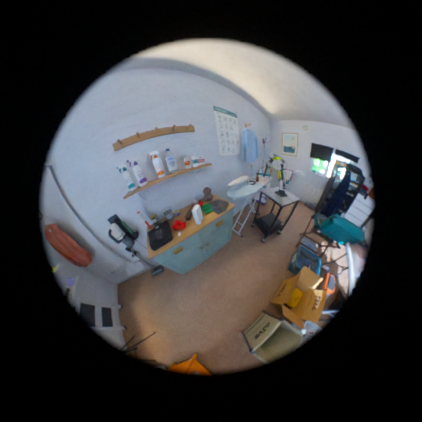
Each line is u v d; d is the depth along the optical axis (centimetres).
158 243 50.7
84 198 24.1
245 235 134.0
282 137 131.6
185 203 95.4
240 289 67.1
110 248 50.9
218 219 76.1
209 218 72.1
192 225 68.2
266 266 81.0
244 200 186.4
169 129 49.2
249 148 107.2
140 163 50.5
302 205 151.0
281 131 123.7
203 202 96.2
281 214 150.5
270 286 57.4
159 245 51.5
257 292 57.5
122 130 28.0
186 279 87.8
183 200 92.1
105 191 38.0
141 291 64.5
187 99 39.7
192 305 57.3
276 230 102.6
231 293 65.4
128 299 46.5
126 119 24.9
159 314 42.0
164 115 40.5
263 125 118.7
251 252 105.7
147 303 51.3
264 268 79.8
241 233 139.5
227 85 38.8
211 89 39.9
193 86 31.6
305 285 27.1
